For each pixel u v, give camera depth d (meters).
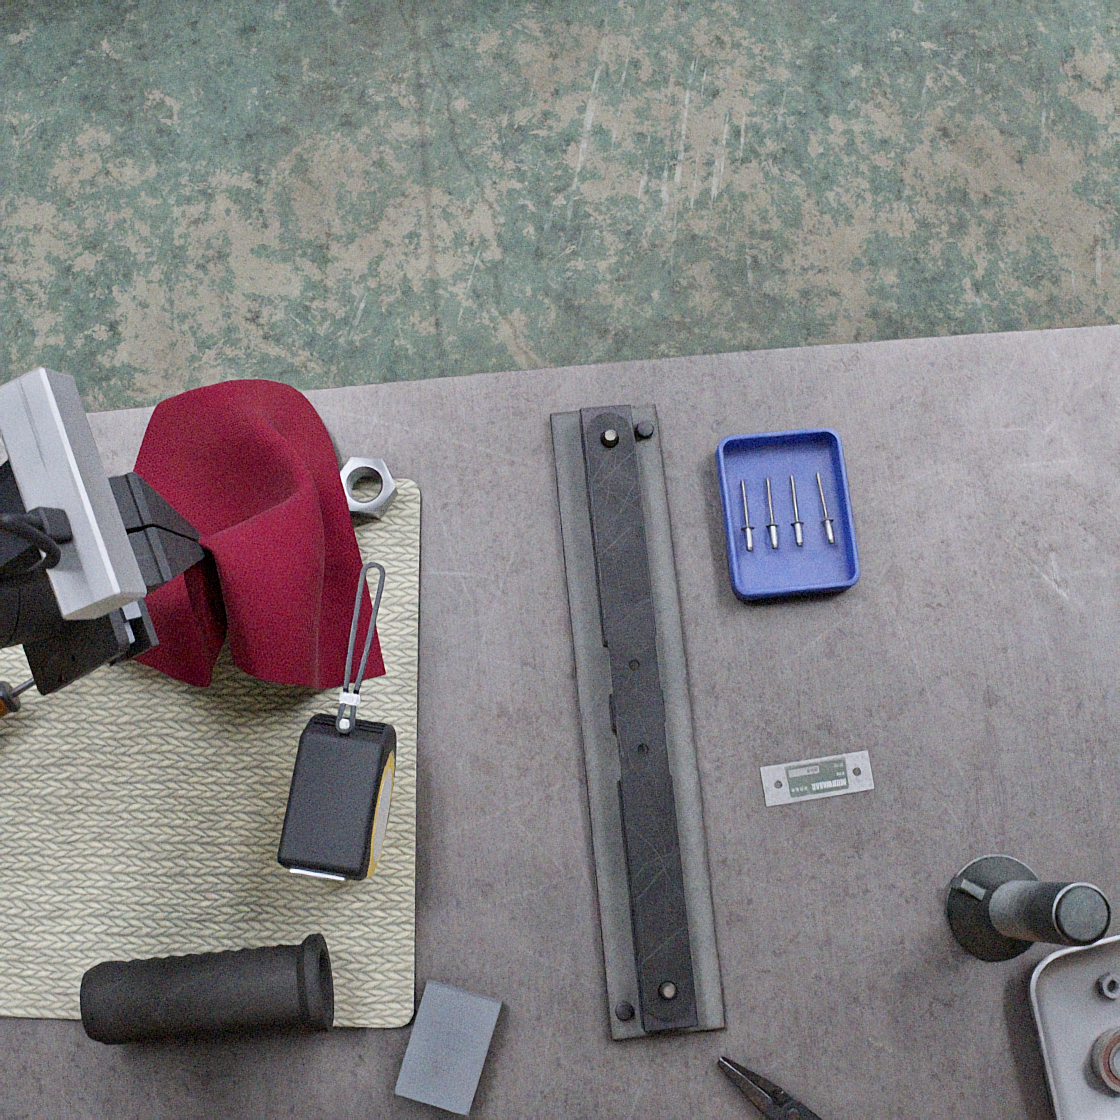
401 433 0.814
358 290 1.737
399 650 0.784
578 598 0.787
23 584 0.541
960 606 0.795
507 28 1.816
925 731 0.780
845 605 0.795
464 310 1.732
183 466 0.802
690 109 1.792
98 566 0.505
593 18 1.820
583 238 1.753
